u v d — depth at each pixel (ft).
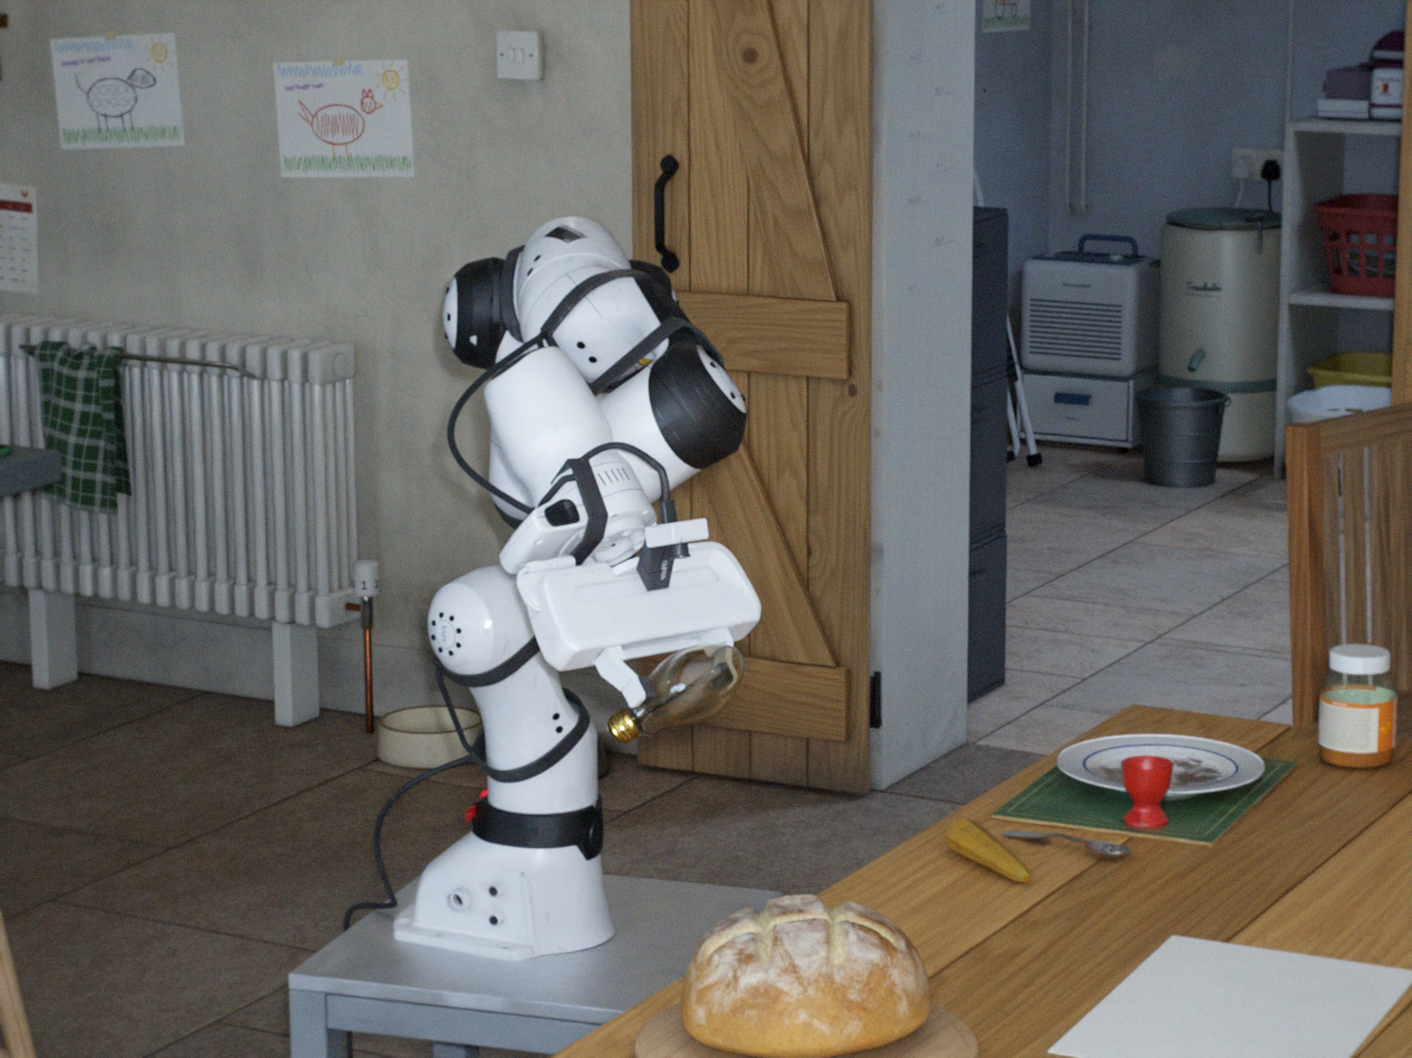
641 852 18.223
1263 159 28.916
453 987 10.715
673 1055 8.289
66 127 21.302
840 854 18.171
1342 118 27.772
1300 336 28.150
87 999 16.028
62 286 21.570
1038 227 29.933
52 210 21.495
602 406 9.193
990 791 10.710
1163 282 28.606
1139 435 29.273
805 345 18.692
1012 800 10.556
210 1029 15.627
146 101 20.959
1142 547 25.582
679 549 8.671
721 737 19.492
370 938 11.181
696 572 8.941
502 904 11.032
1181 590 24.187
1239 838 10.219
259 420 20.356
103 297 21.425
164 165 20.997
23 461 13.268
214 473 20.571
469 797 19.246
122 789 19.442
